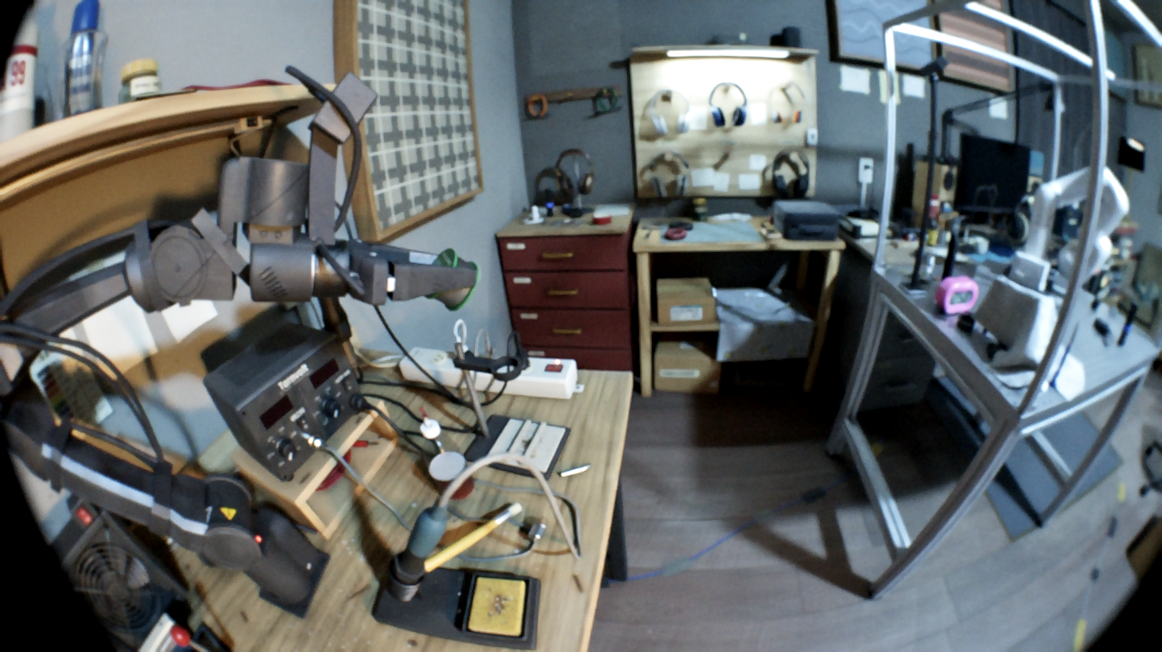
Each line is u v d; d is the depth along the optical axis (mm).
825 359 1618
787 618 651
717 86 1456
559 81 1648
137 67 169
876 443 1185
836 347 1543
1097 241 399
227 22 337
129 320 223
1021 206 973
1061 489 454
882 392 1289
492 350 591
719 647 614
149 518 96
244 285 451
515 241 1472
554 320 1571
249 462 295
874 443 1189
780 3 1368
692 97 1563
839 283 1542
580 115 1691
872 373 1265
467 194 1145
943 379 1407
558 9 1526
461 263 345
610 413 534
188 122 227
